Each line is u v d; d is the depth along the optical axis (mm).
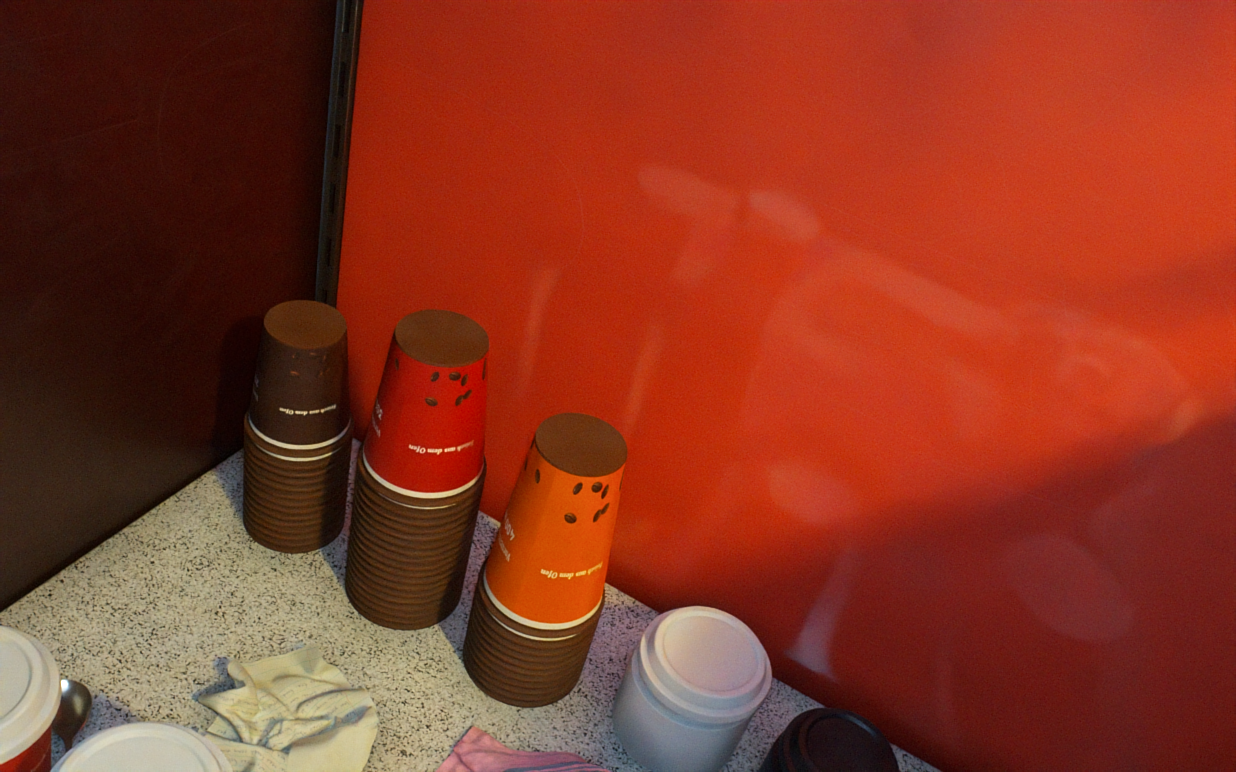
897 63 584
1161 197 548
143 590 766
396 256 836
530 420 846
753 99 635
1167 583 643
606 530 681
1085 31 530
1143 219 557
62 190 613
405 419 681
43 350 657
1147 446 611
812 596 787
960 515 695
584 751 738
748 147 651
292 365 725
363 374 918
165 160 676
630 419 795
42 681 559
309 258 869
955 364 649
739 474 769
